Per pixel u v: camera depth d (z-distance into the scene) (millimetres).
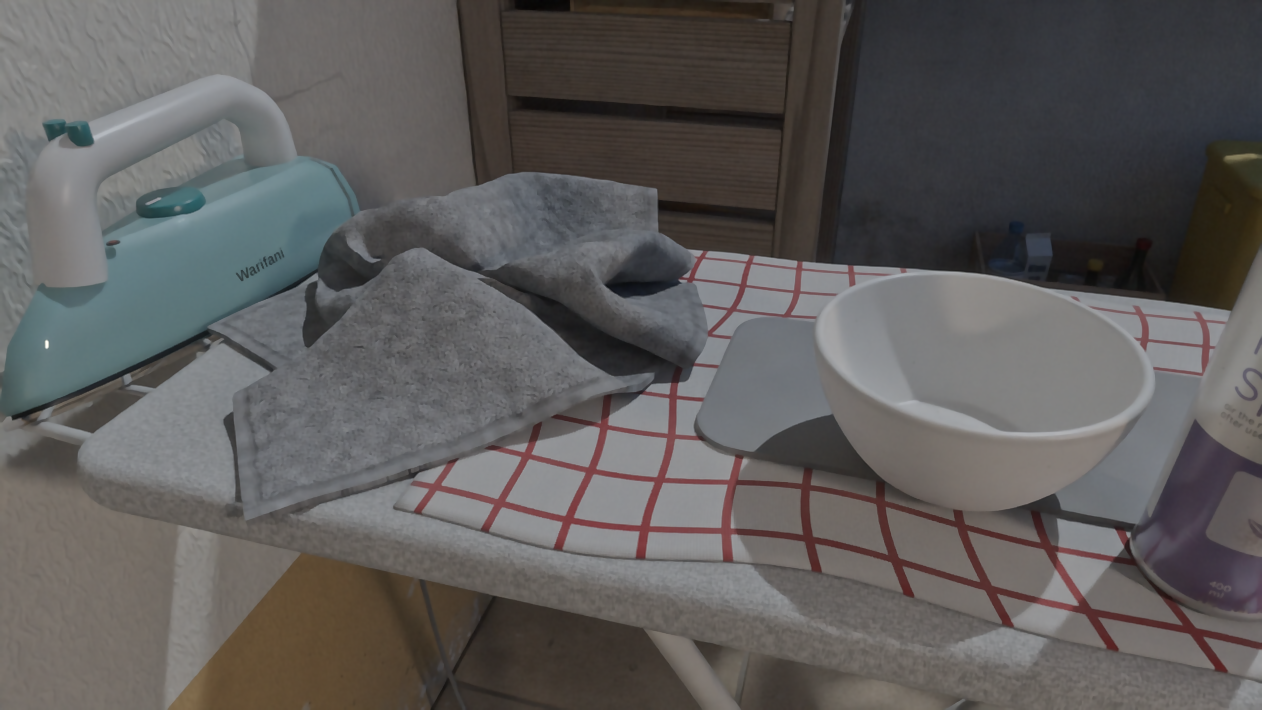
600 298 456
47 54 544
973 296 416
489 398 421
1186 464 309
